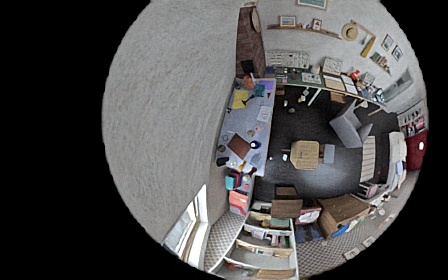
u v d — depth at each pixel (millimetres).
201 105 503
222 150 873
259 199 1350
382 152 915
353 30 357
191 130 424
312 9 411
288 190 1268
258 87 1105
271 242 360
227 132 1020
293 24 710
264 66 1478
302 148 1087
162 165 163
